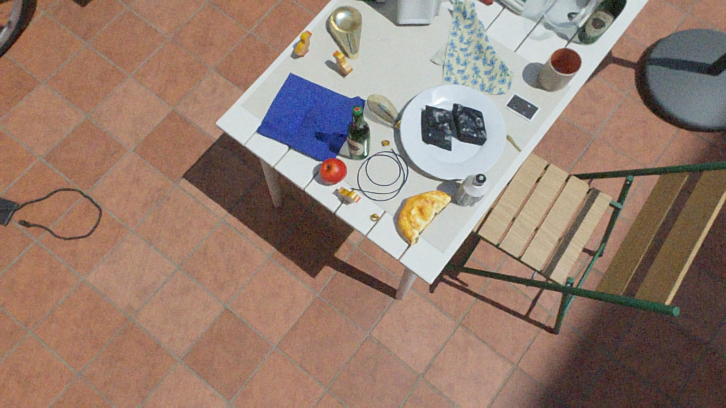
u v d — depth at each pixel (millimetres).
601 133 2053
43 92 2093
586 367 1795
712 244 1924
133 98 2089
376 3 1363
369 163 1232
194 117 2067
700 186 1218
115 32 2176
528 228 1470
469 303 1856
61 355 1801
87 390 1768
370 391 1767
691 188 1986
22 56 2138
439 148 1234
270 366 1790
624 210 1961
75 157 2014
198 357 1798
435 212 1166
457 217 1193
